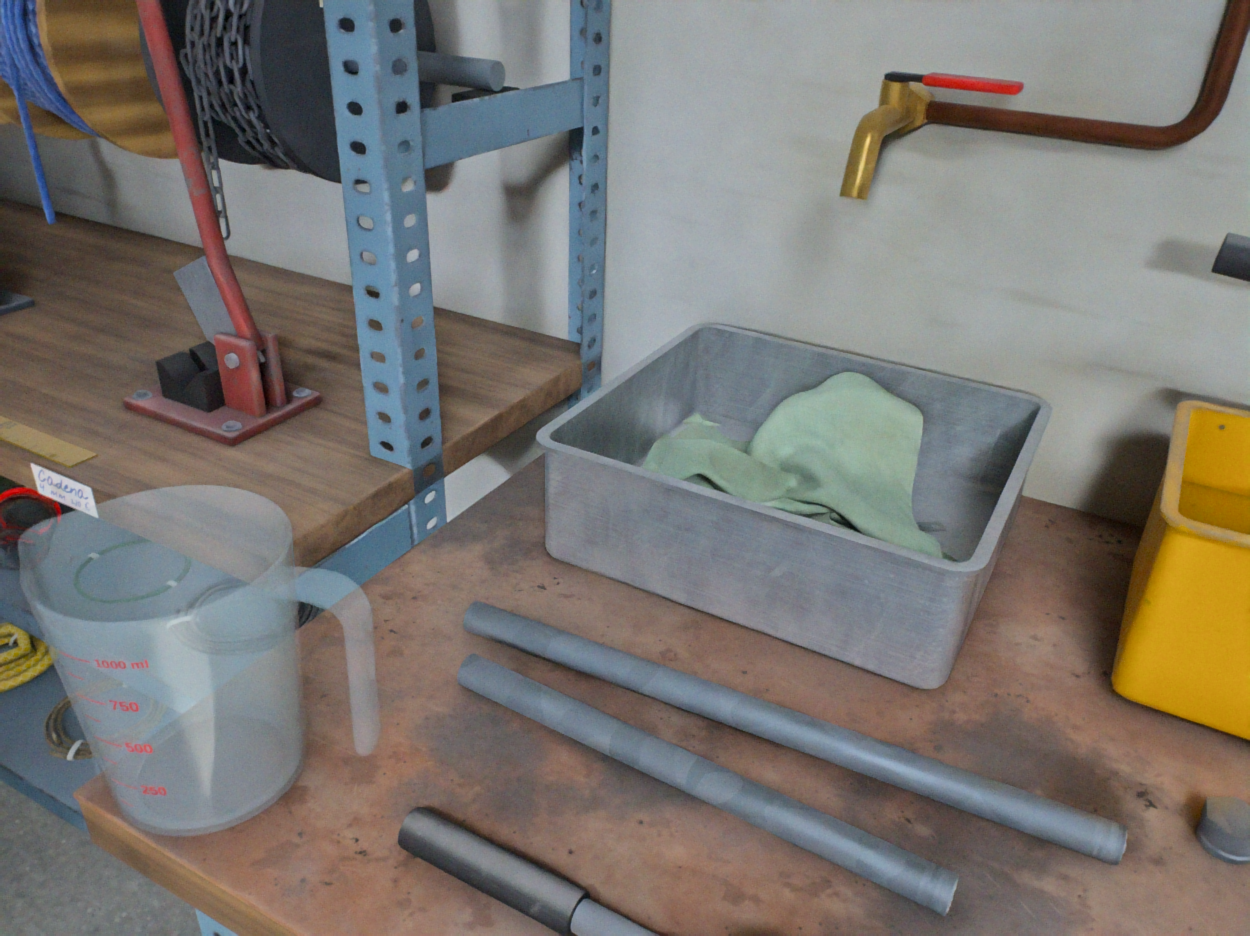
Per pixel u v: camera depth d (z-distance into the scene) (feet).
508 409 2.855
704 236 2.936
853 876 1.648
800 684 2.057
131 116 2.919
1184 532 1.811
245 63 2.538
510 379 3.014
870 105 2.552
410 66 2.136
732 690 1.938
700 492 2.079
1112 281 2.448
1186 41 2.176
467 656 1.991
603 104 2.864
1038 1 2.277
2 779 4.987
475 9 2.991
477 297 3.455
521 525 2.546
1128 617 2.071
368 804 1.740
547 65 2.952
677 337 2.836
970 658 2.152
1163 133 2.212
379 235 2.238
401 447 2.499
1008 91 2.162
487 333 3.332
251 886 1.586
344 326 3.337
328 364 3.059
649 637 2.172
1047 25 2.289
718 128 2.777
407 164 2.209
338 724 1.906
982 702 2.031
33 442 2.546
